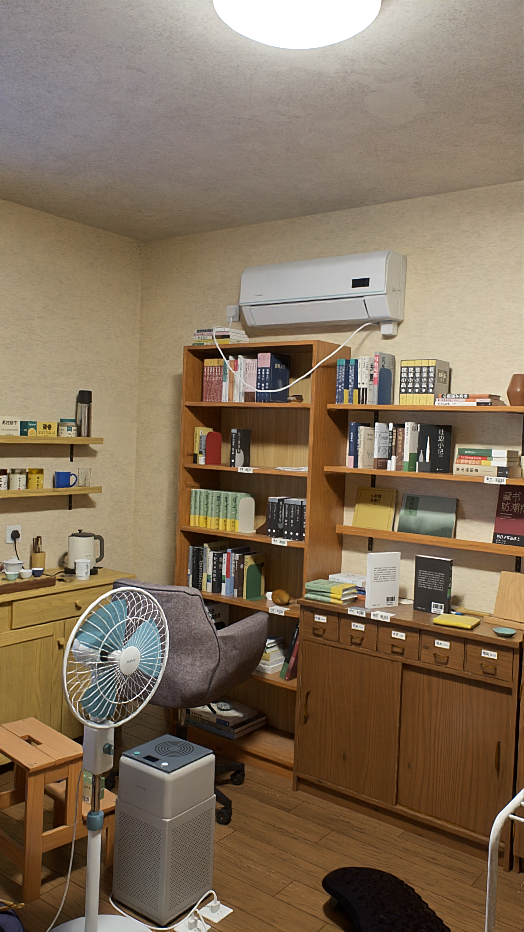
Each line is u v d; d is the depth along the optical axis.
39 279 3.943
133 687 3.088
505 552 3.127
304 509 3.555
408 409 3.240
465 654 2.966
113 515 4.432
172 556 4.373
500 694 2.911
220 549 3.982
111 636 2.281
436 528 3.364
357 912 2.410
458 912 2.623
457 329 3.351
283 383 3.747
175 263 4.339
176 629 2.989
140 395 4.515
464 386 3.334
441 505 3.377
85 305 4.187
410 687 3.132
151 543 4.472
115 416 4.401
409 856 2.955
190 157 3.064
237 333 3.845
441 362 3.257
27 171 3.321
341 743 3.302
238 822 3.155
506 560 3.231
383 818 3.204
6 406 3.831
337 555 3.671
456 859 2.949
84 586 3.750
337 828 3.140
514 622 3.025
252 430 4.014
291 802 3.343
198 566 3.964
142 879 2.518
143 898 2.516
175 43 2.167
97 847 2.290
